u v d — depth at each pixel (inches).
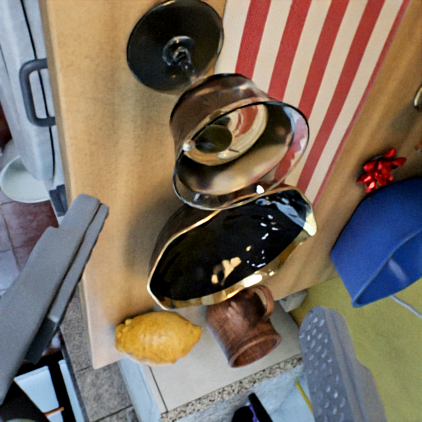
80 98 14.51
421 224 25.92
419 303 38.49
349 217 29.29
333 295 48.95
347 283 30.62
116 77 14.51
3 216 67.66
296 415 63.55
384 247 26.82
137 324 25.54
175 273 22.31
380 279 32.90
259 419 52.64
